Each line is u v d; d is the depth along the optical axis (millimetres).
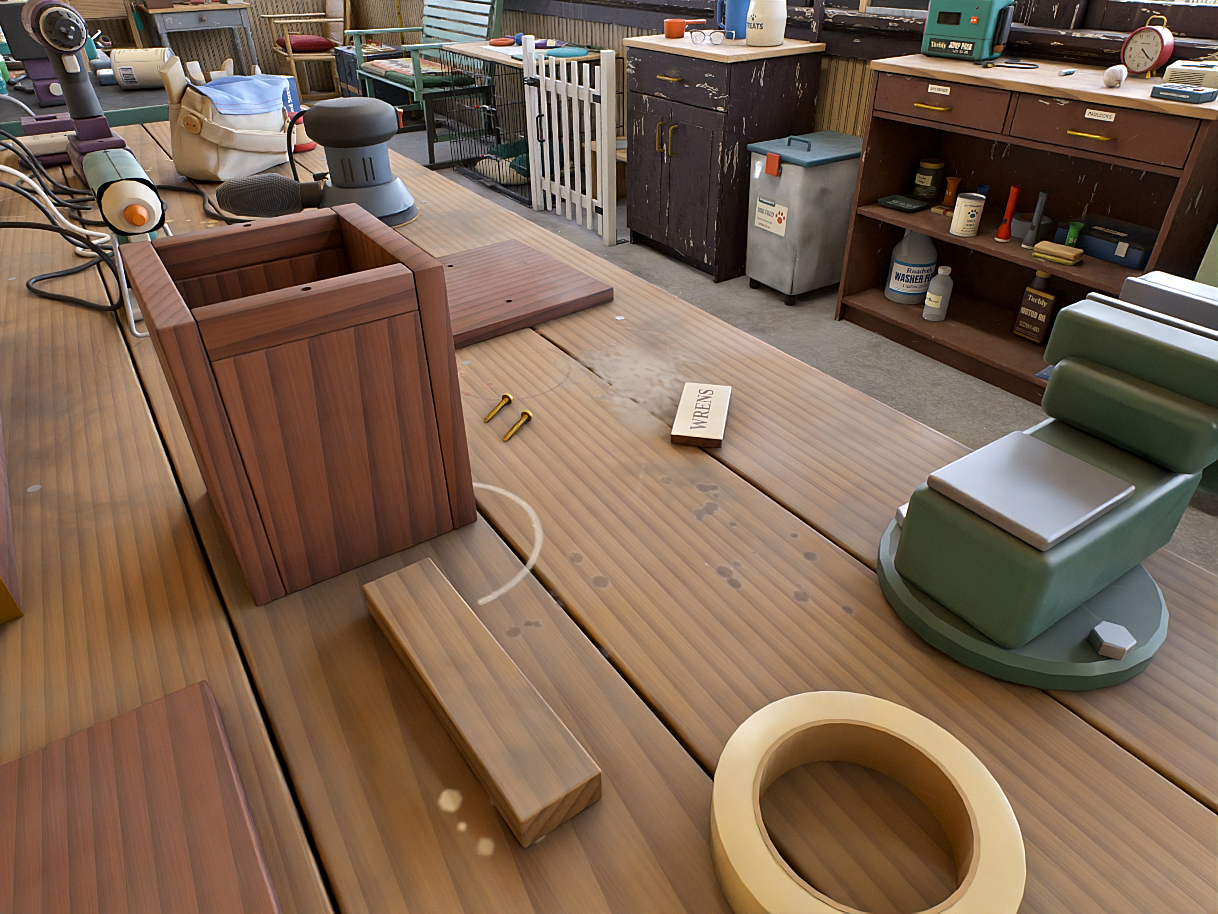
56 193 1087
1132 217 2278
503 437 554
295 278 462
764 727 322
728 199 2984
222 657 391
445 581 405
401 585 404
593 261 840
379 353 389
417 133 5535
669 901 290
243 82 1125
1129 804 318
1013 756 337
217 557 454
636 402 596
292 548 414
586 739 348
